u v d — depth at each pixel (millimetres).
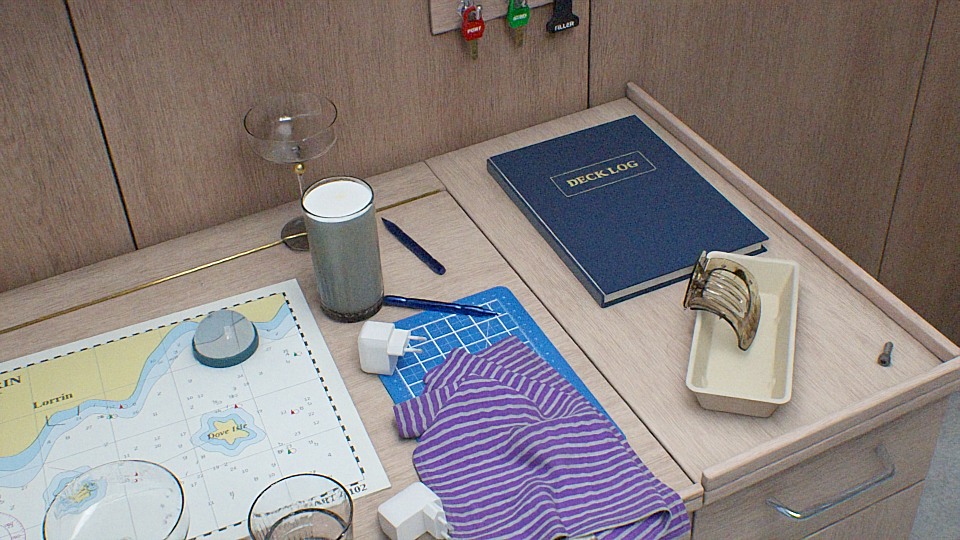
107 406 1192
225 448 1141
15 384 1223
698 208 1380
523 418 1126
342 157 1461
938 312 2317
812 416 1142
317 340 1256
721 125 1740
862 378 1179
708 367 1200
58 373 1234
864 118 1883
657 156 1468
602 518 1043
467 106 1506
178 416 1177
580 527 1042
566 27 1470
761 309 1265
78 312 1313
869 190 1994
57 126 1268
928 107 1942
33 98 1239
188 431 1160
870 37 1783
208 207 1412
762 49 1692
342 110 1423
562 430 1101
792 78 1754
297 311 1294
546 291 1306
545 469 1087
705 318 1219
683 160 1459
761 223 1384
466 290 1313
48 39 1212
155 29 1259
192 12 1267
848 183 1957
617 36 1556
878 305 1256
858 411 1118
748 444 1118
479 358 1201
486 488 1084
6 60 1204
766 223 1384
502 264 1346
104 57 1250
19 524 1078
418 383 1197
